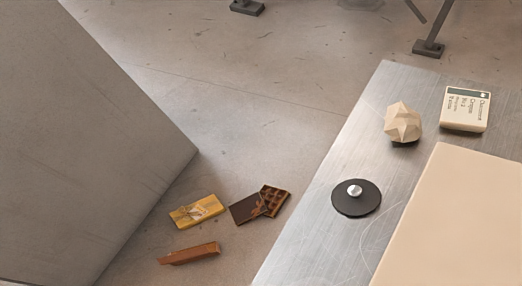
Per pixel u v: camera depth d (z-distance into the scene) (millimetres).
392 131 469
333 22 1890
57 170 1001
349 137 496
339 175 469
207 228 1353
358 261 421
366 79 1731
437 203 392
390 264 359
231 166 1476
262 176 1465
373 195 451
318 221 439
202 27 1811
